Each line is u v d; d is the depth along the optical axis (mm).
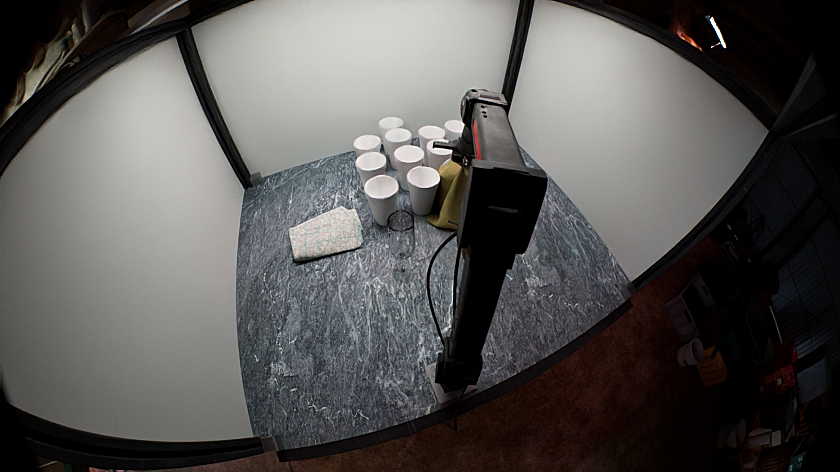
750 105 129
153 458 115
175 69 343
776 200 1039
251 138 728
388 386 506
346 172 886
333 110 787
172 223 374
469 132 467
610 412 1079
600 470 868
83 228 129
